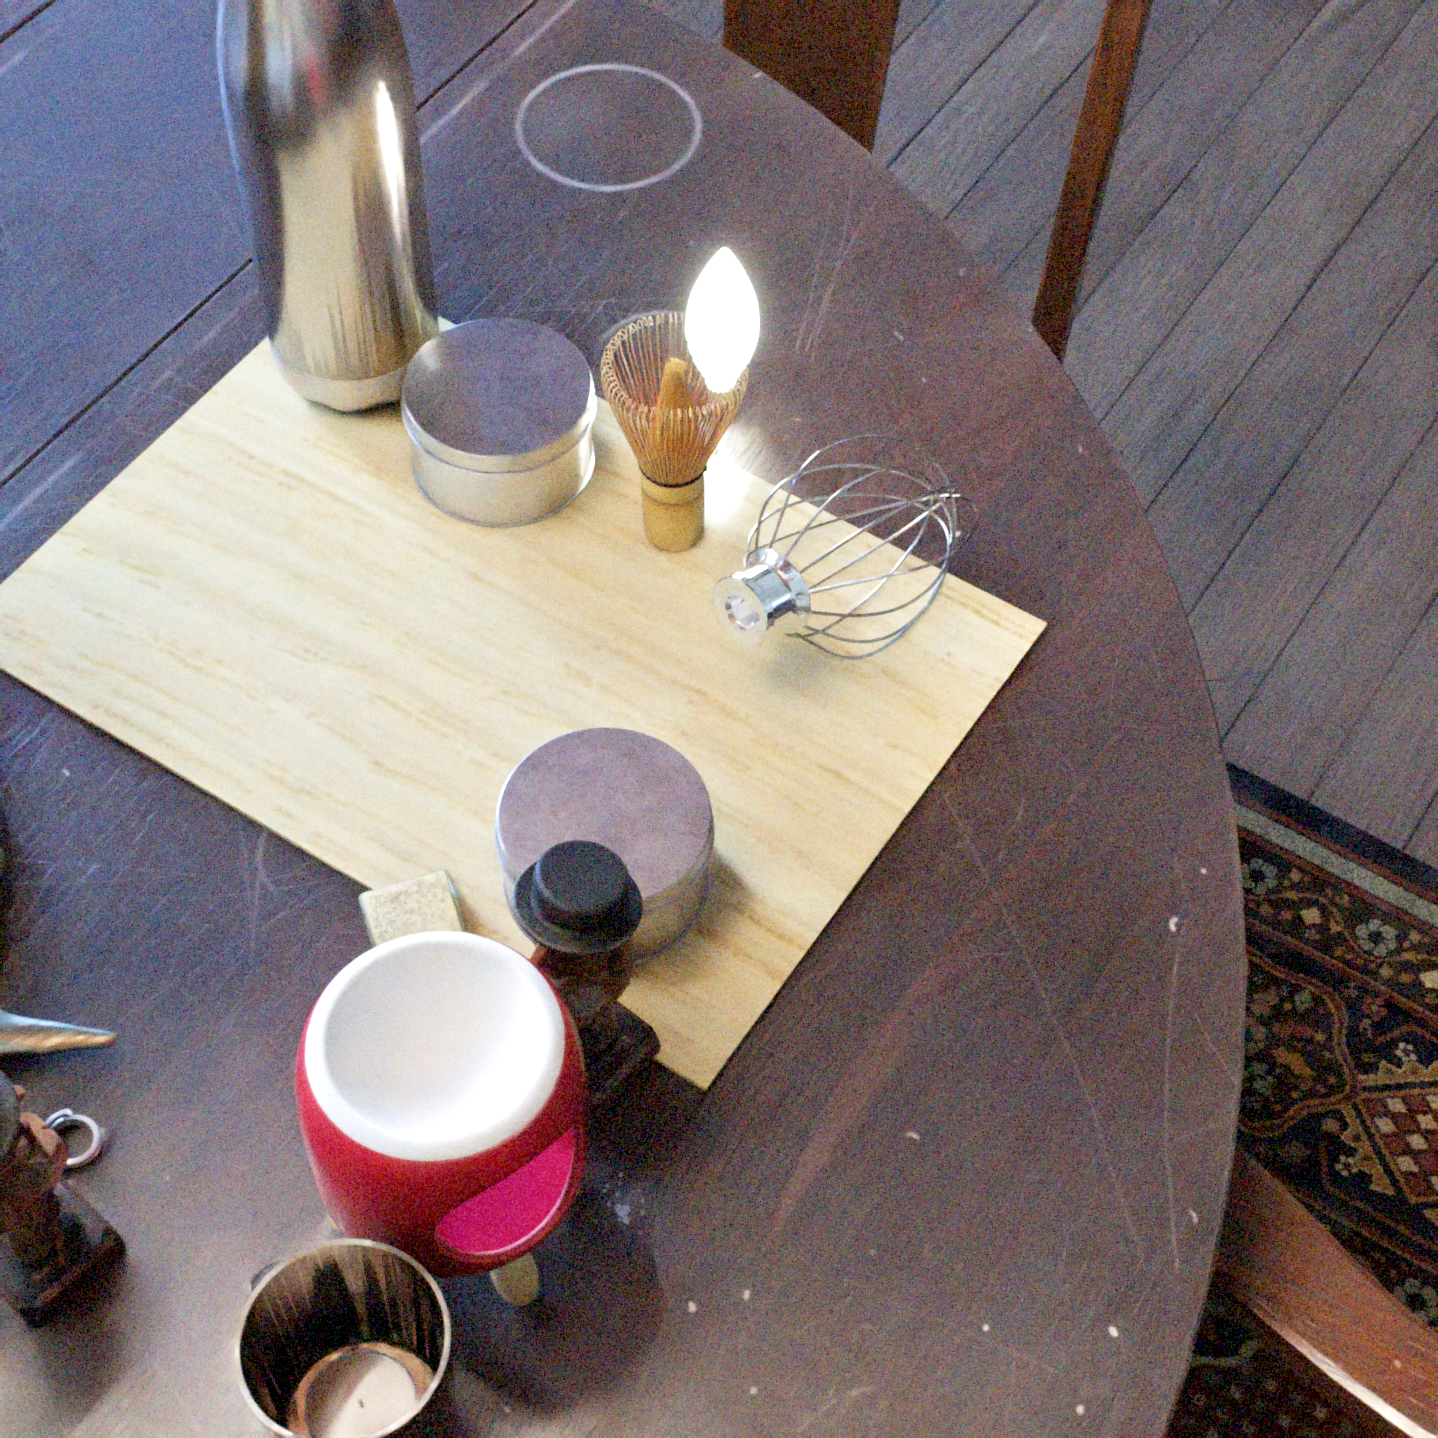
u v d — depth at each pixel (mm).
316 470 1100
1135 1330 877
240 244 1188
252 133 981
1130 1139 920
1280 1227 1031
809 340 1159
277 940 962
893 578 1071
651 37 1284
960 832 998
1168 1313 881
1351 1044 1790
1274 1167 1732
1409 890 1869
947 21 2465
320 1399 828
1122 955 966
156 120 1238
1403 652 2011
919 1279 886
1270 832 1896
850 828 994
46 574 1062
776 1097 927
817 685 1036
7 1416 851
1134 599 1071
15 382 1132
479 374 1069
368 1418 825
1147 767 1019
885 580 1064
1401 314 2237
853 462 1114
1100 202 1402
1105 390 2175
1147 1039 945
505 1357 866
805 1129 919
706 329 1074
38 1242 853
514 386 1065
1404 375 2193
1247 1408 1631
